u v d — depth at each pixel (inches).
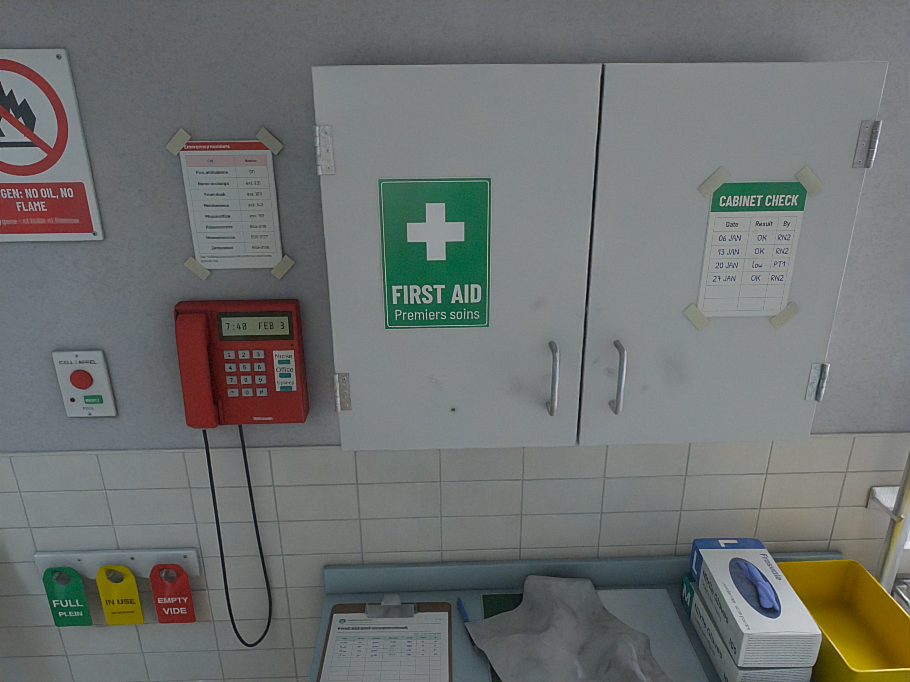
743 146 33.80
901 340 46.05
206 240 41.76
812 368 38.40
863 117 33.47
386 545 50.69
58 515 48.77
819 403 47.63
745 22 38.42
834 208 35.11
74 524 49.10
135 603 50.33
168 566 49.25
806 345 37.92
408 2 37.48
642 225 35.10
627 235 35.27
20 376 44.88
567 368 37.96
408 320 36.54
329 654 45.80
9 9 36.96
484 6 37.67
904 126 40.83
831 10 38.34
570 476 48.99
